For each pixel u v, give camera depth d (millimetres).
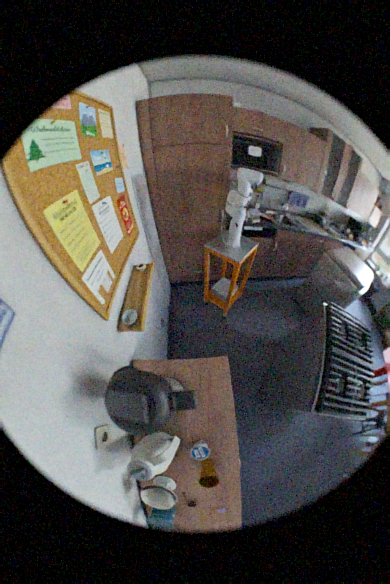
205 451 281
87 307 337
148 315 930
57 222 188
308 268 1774
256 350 1391
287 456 564
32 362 114
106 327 430
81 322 302
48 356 162
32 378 100
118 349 486
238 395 1114
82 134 126
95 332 361
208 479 187
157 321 1142
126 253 612
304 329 908
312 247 1429
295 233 1278
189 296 1856
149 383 233
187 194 965
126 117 278
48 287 191
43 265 173
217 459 288
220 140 591
